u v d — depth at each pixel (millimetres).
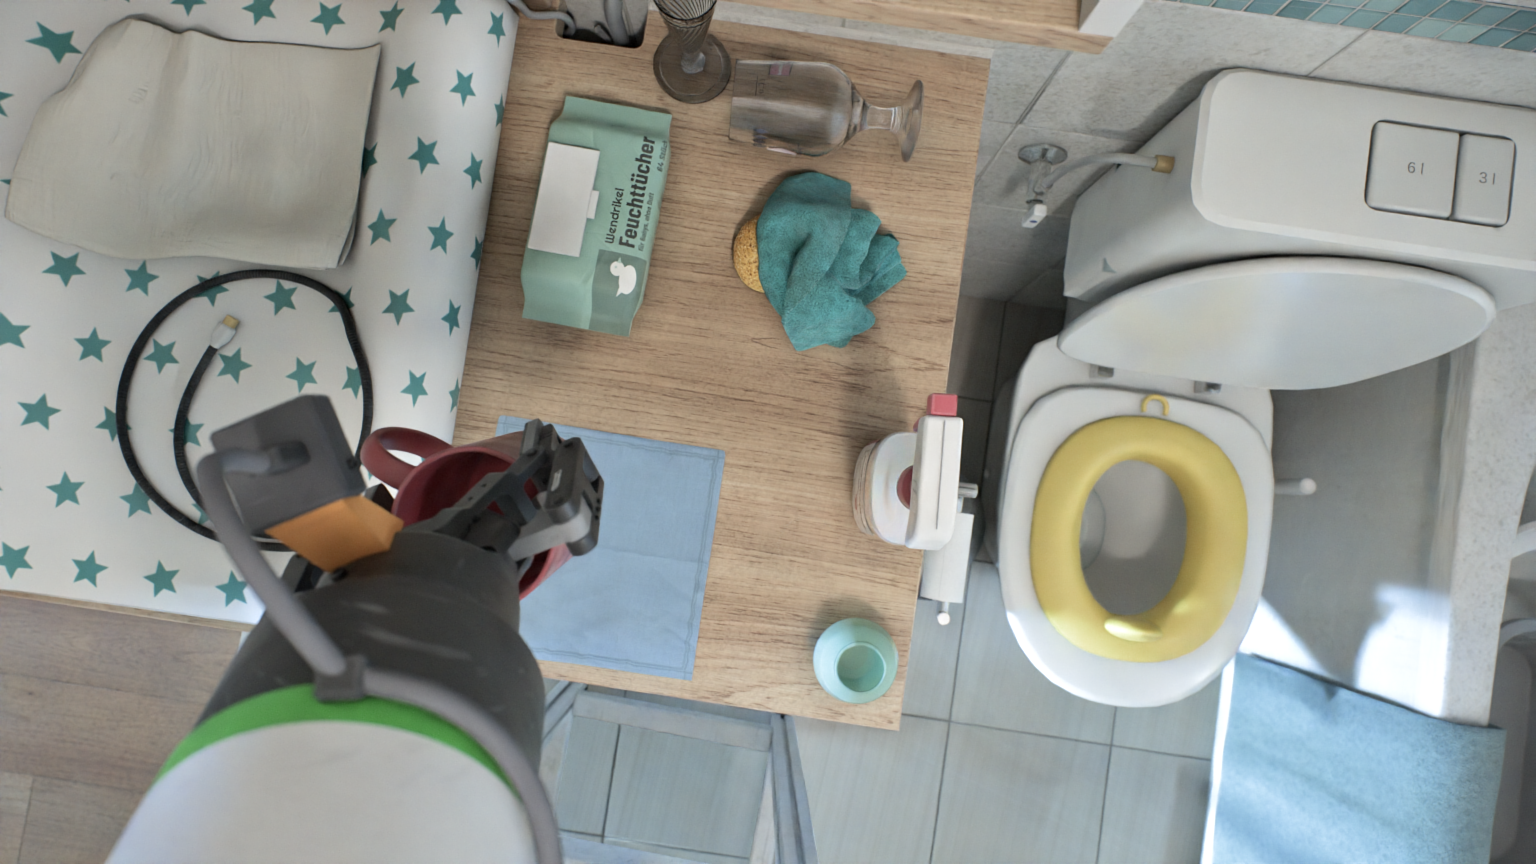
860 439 797
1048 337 1710
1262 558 1255
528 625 787
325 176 774
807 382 800
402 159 738
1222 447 1262
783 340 803
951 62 817
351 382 733
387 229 736
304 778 206
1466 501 1113
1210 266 862
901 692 784
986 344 1709
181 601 765
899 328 803
